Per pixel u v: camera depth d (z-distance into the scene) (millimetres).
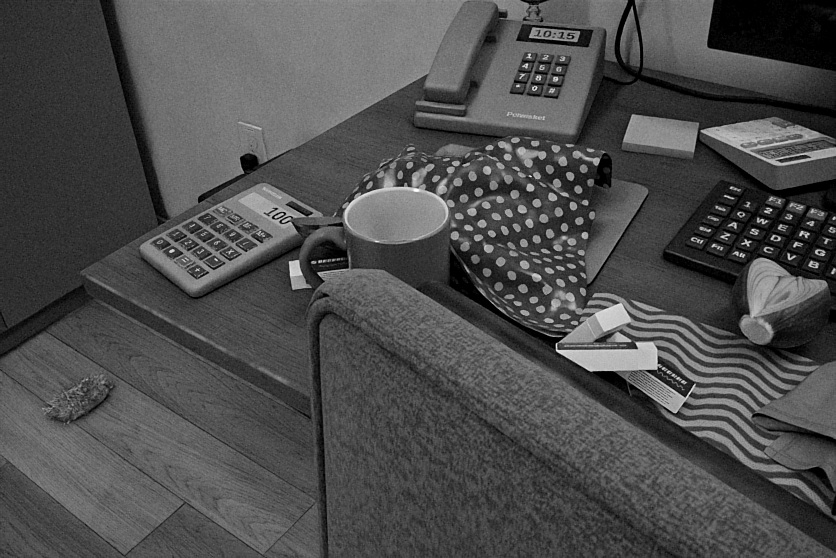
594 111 930
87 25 1638
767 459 491
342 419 281
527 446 213
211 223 728
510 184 684
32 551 1326
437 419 239
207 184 1826
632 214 732
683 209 743
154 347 1761
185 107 1723
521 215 685
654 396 526
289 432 1534
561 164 716
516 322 617
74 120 1688
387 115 944
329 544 332
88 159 1750
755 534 179
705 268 651
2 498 1423
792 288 567
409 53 1273
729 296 631
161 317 645
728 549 177
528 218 685
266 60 1487
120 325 1831
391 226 623
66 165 1709
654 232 712
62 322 1850
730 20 755
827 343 579
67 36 1609
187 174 1856
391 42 1283
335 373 275
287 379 576
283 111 1533
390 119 934
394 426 256
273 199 753
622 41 1043
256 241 699
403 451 256
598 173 760
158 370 1697
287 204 743
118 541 1339
